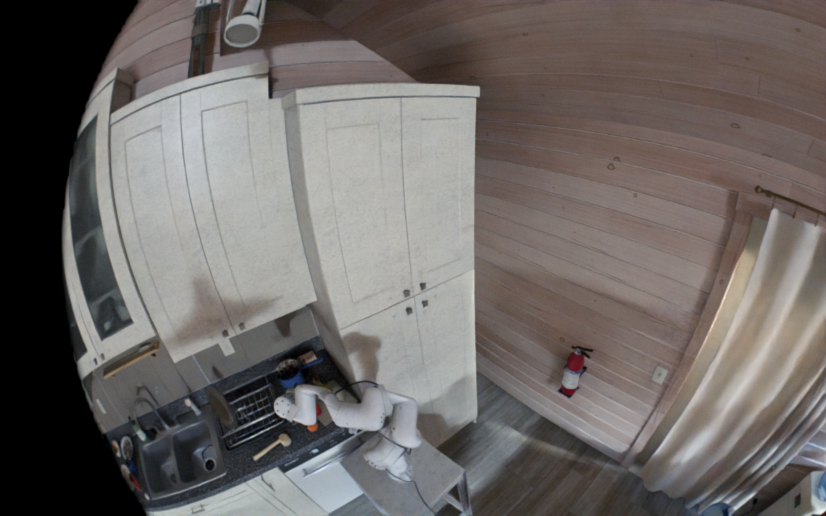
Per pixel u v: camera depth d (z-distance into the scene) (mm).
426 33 1087
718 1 446
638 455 1805
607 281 1621
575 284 1773
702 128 1013
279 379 1314
